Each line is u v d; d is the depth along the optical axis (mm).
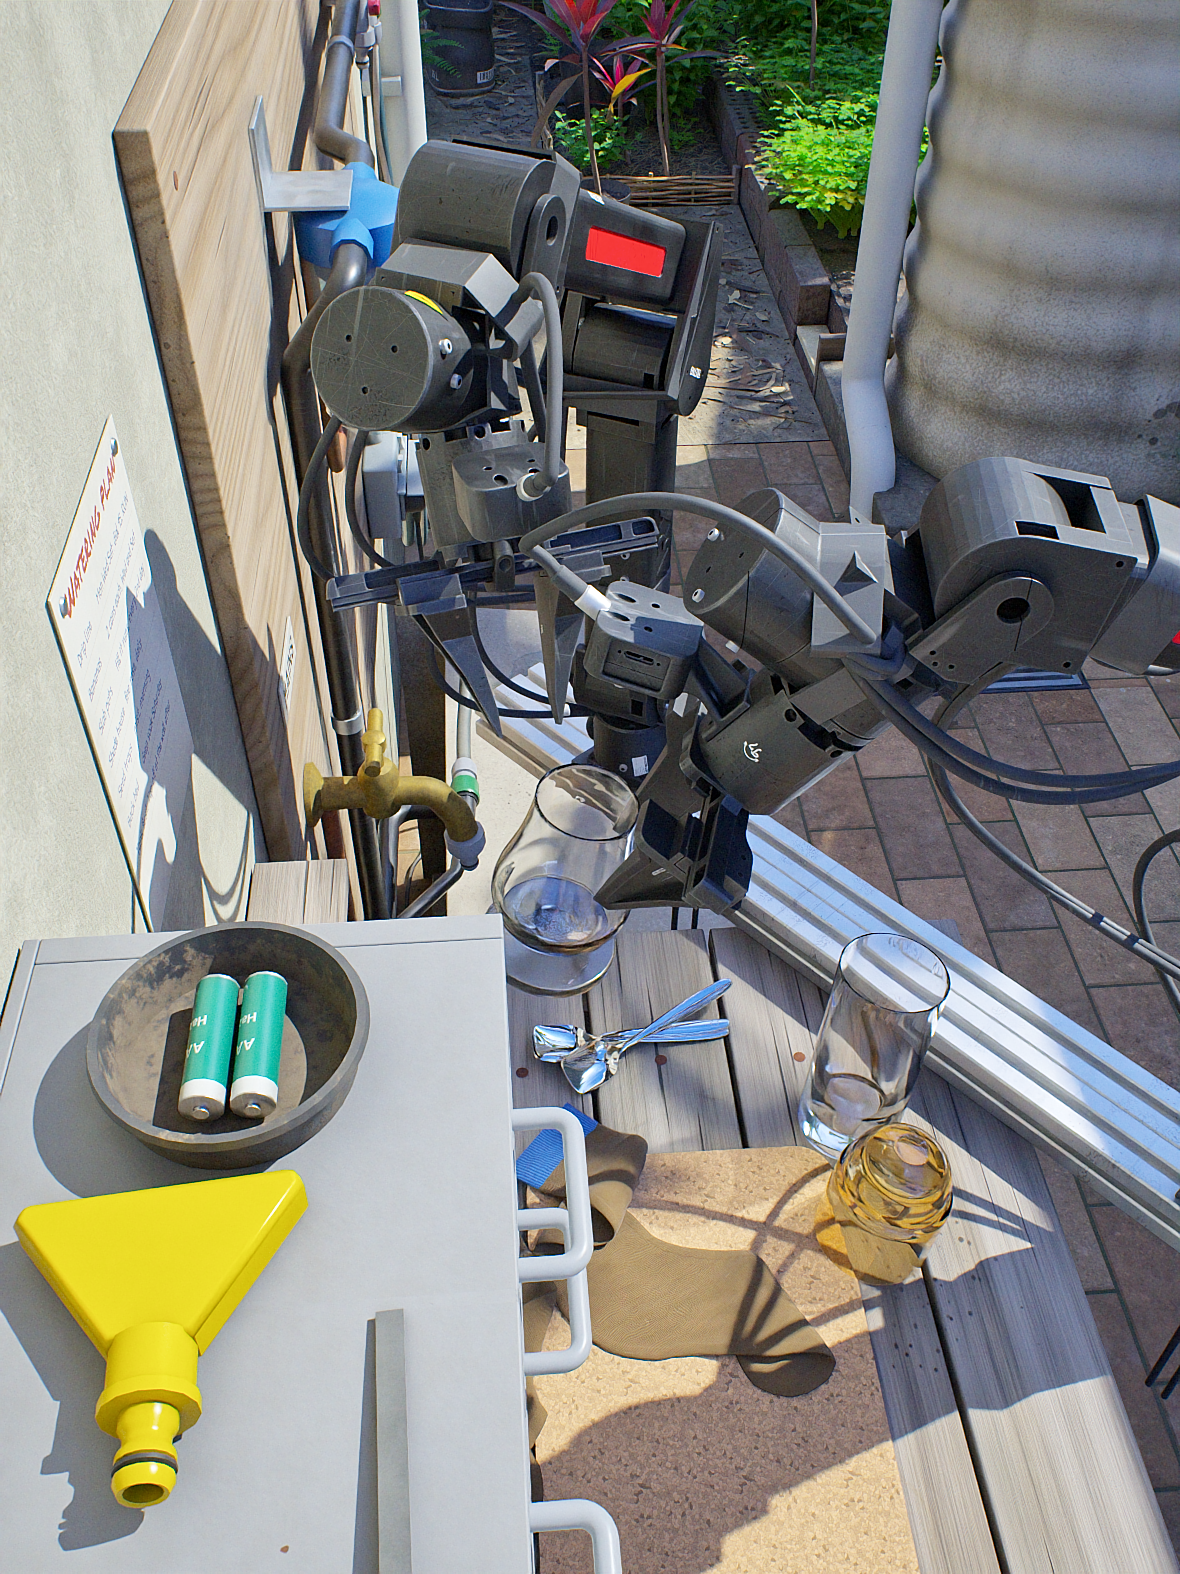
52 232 600
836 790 2399
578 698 1103
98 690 626
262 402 1023
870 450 2872
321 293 1017
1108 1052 989
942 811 2369
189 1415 382
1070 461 2784
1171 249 2497
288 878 980
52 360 591
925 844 2310
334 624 1199
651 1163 962
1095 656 592
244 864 967
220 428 856
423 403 633
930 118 2646
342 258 1020
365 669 1719
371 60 1874
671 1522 797
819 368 3297
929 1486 818
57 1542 368
